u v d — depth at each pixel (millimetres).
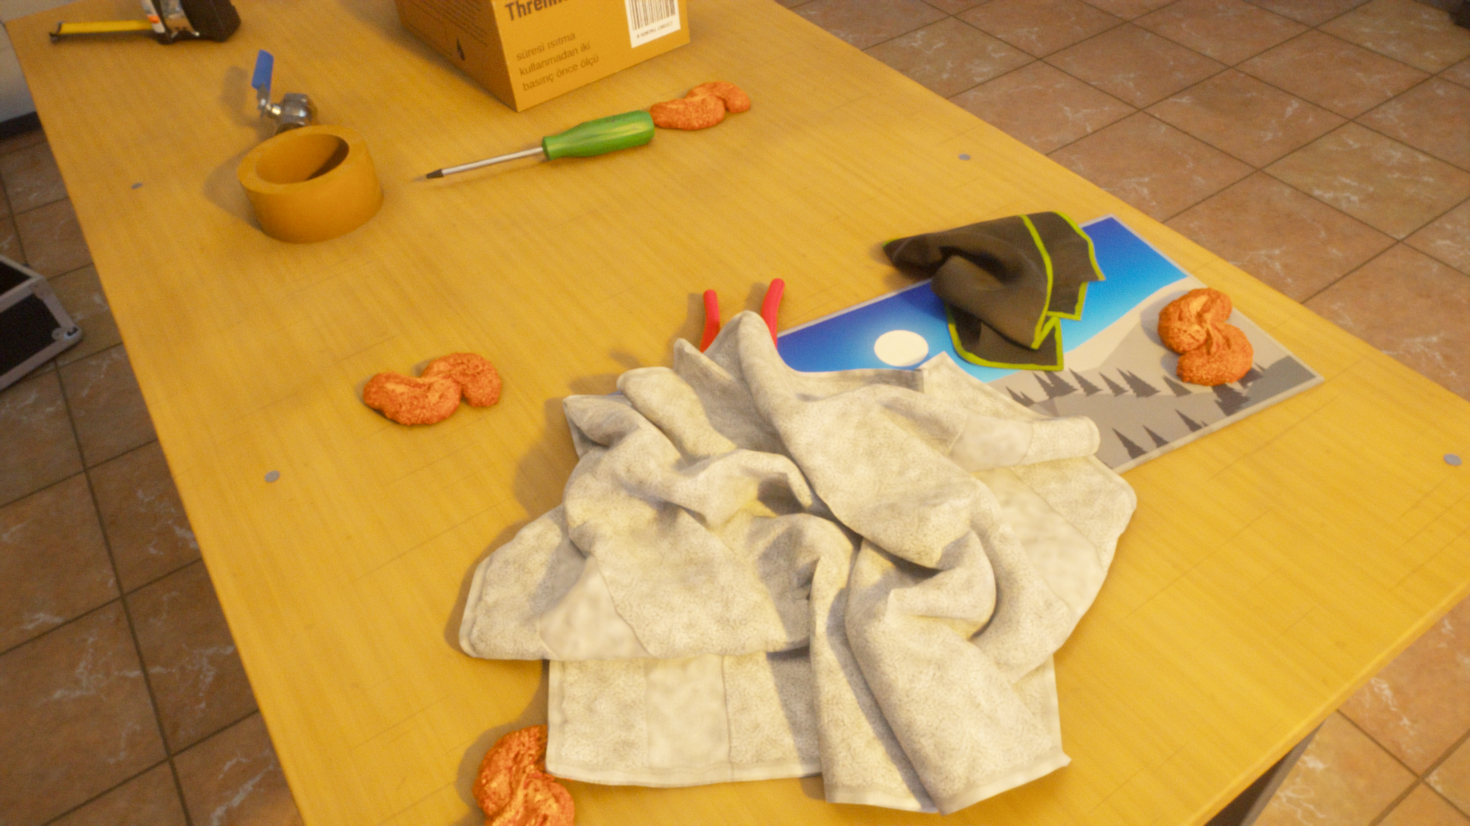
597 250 817
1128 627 553
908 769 491
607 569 553
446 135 955
